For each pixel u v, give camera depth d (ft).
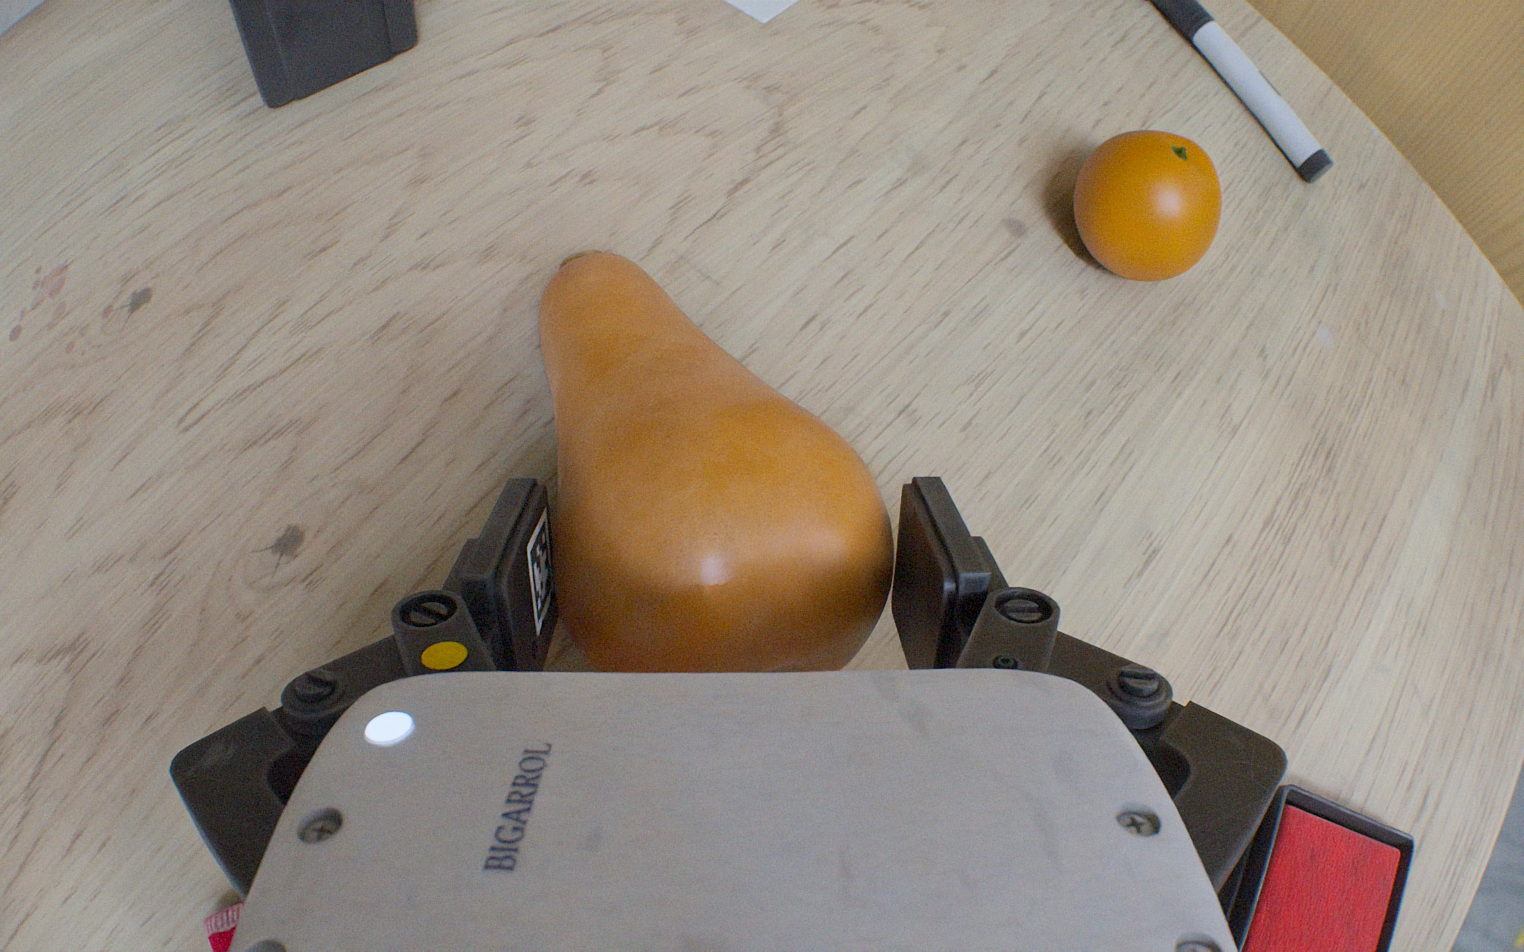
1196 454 0.812
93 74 0.758
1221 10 1.167
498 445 0.692
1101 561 0.750
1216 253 0.924
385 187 0.760
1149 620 0.738
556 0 0.885
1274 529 0.801
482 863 0.229
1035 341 0.820
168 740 0.555
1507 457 0.945
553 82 0.837
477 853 0.233
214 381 0.664
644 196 0.801
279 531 0.633
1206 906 0.217
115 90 0.754
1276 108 1.009
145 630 0.580
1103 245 0.798
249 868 0.275
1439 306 1.018
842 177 0.850
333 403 0.678
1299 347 0.902
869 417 0.758
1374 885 0.632
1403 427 0.901
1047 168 0.913
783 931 0.209
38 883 0.478
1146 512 0.777
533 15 0.871
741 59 0.891
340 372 0.688
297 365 0.683
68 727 0.535
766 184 0.830
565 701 0.314
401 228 0.747
